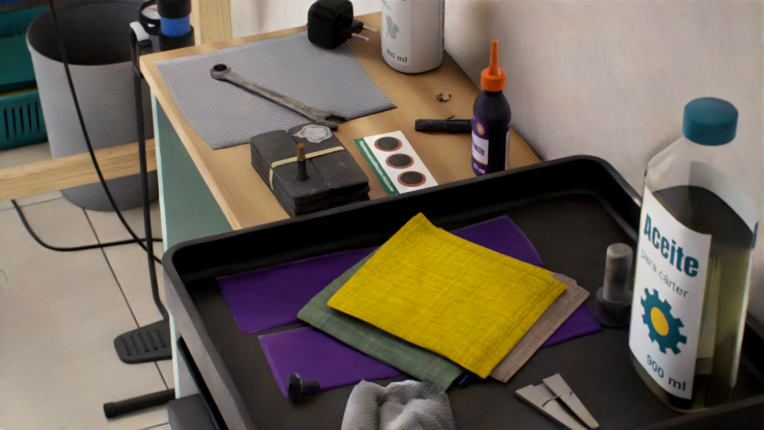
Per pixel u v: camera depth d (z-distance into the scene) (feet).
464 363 4.560
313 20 6.348
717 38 4.755
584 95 5.585
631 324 4.554
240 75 6.218
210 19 8.647
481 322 4.669
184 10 7.750
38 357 8.658
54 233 9.501
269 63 6.328
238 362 4.625
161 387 8.475
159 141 6.508
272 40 6.463
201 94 6.155
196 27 8.702
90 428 8.239
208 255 4.914
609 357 4.642
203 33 8.673
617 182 5.129
